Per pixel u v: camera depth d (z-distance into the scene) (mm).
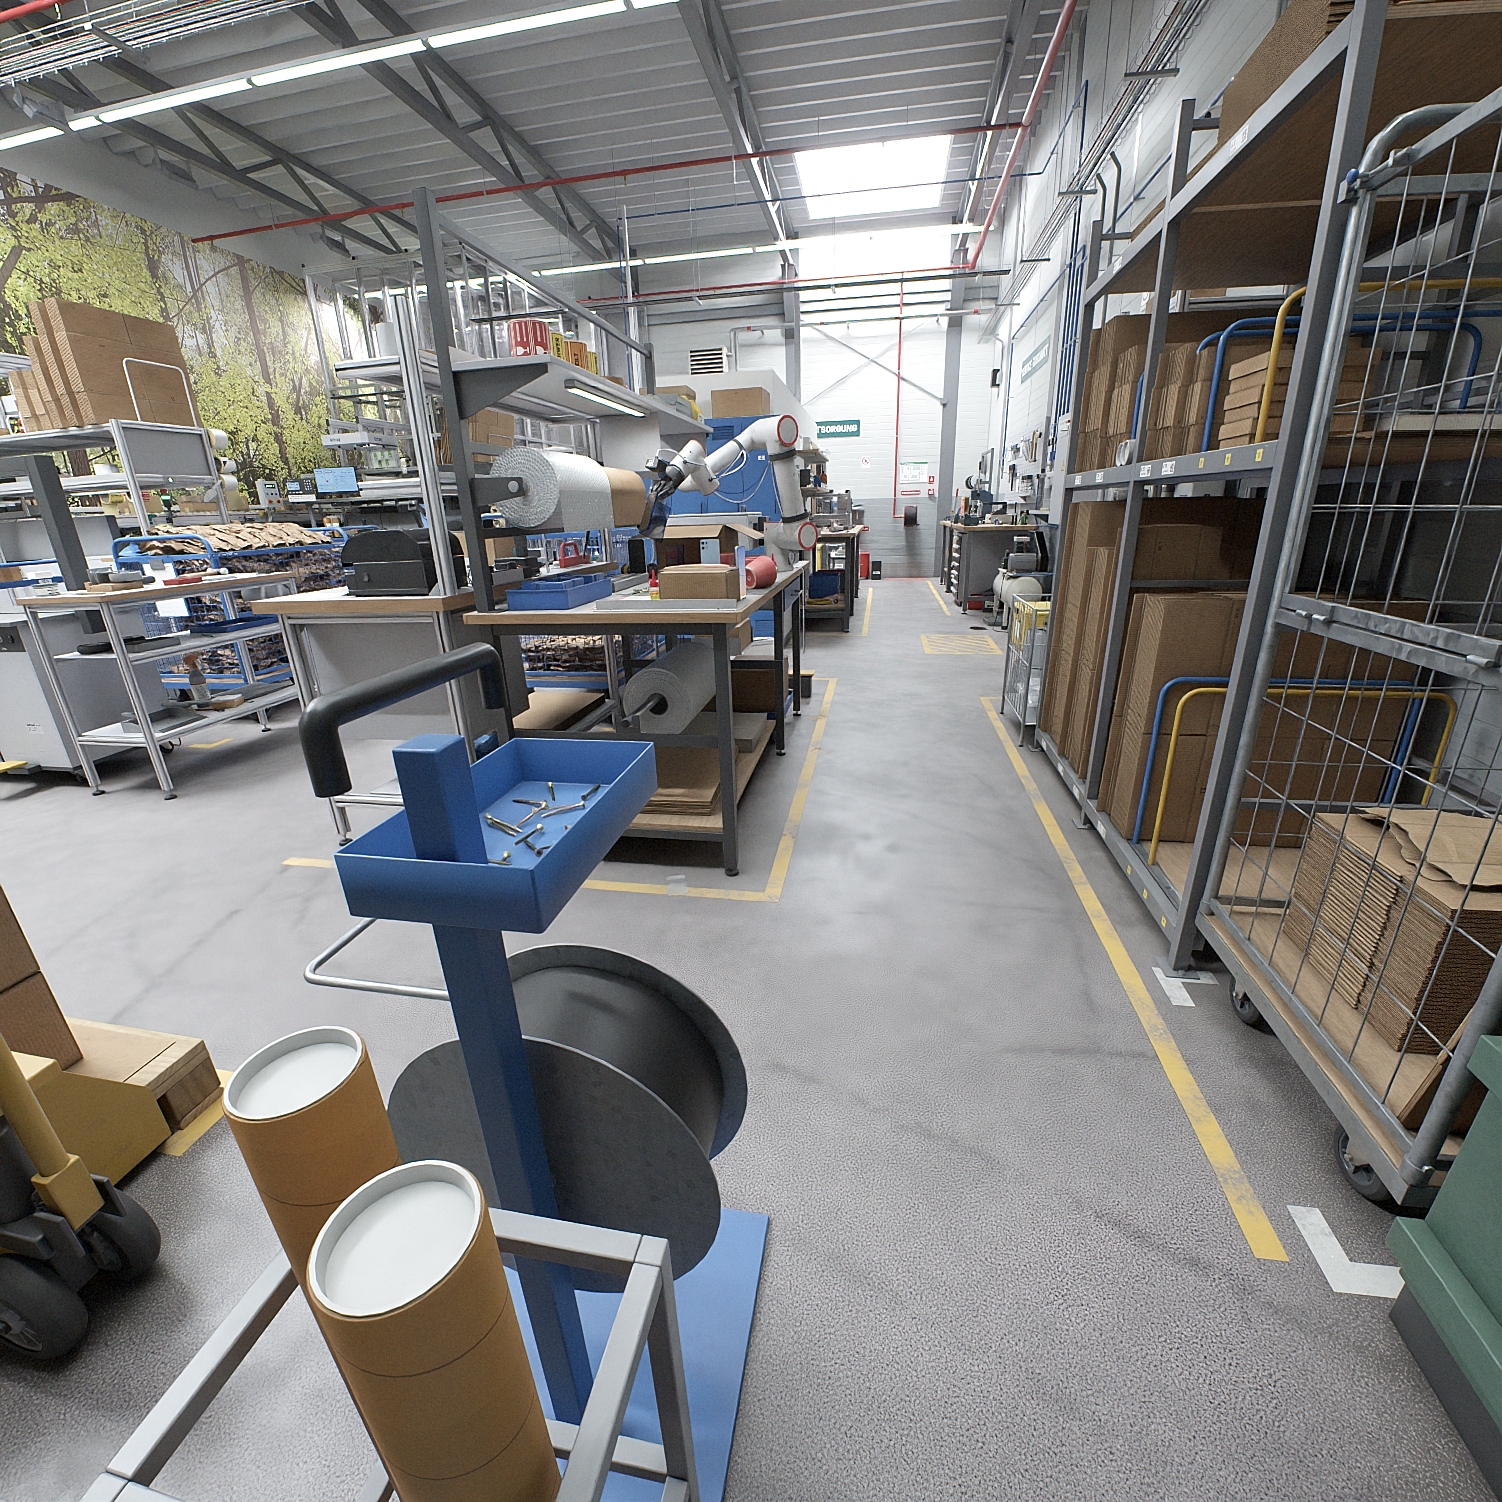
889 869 2184
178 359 4358
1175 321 2264
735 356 10237
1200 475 1663
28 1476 791
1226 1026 1477
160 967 1793
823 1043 1480
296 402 9109
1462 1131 976
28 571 4535
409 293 8990
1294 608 1247
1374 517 2102
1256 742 1912
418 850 536
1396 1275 973
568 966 830
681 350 10487
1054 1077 1366
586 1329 949
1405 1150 927
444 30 4440
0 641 2866
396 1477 311
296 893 2148
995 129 5571
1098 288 2383
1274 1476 771
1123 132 4096
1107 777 2219
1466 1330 738
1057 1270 1013
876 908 1974
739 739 2765
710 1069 815
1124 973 1660
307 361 9248
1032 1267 1019
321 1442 834
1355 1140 1018
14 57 2978
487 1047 601
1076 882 2068
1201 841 1533
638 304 7439
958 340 9770
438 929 562
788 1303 985
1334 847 1315
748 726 2916
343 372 1858
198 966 1795
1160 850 2017
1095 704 2421
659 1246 473
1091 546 2558
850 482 10717
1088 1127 1251
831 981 1675
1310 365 1190
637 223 9243
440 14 5214
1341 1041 1162
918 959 1745
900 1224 1093
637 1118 683
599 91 6253
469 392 1814
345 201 8119
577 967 826
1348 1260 999
